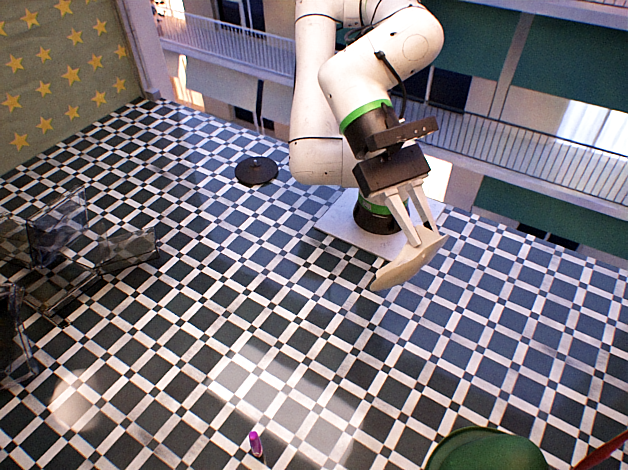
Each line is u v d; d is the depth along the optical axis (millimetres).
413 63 793
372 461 835
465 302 1074
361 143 804
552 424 875
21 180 1423
